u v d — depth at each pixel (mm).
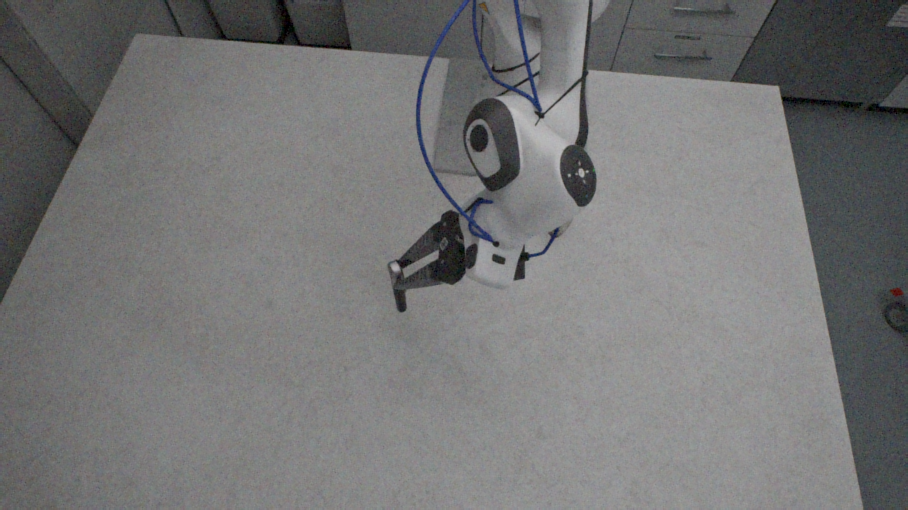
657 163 1243
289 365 1033
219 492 935
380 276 1115
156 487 938
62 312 1075
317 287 1103
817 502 935
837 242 2139
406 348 1049
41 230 1155
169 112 1296
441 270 841
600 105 1316
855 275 2078
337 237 1153
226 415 991
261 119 1289
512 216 716
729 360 1044
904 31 2007
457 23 2152
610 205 1193
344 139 1265
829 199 2226
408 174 1224
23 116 1758
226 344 1050
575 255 1139
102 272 1113
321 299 1092
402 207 1186
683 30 2089
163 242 1145
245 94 1322
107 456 959
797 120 2405
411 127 1282
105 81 1902
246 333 1059
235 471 950
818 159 2314
